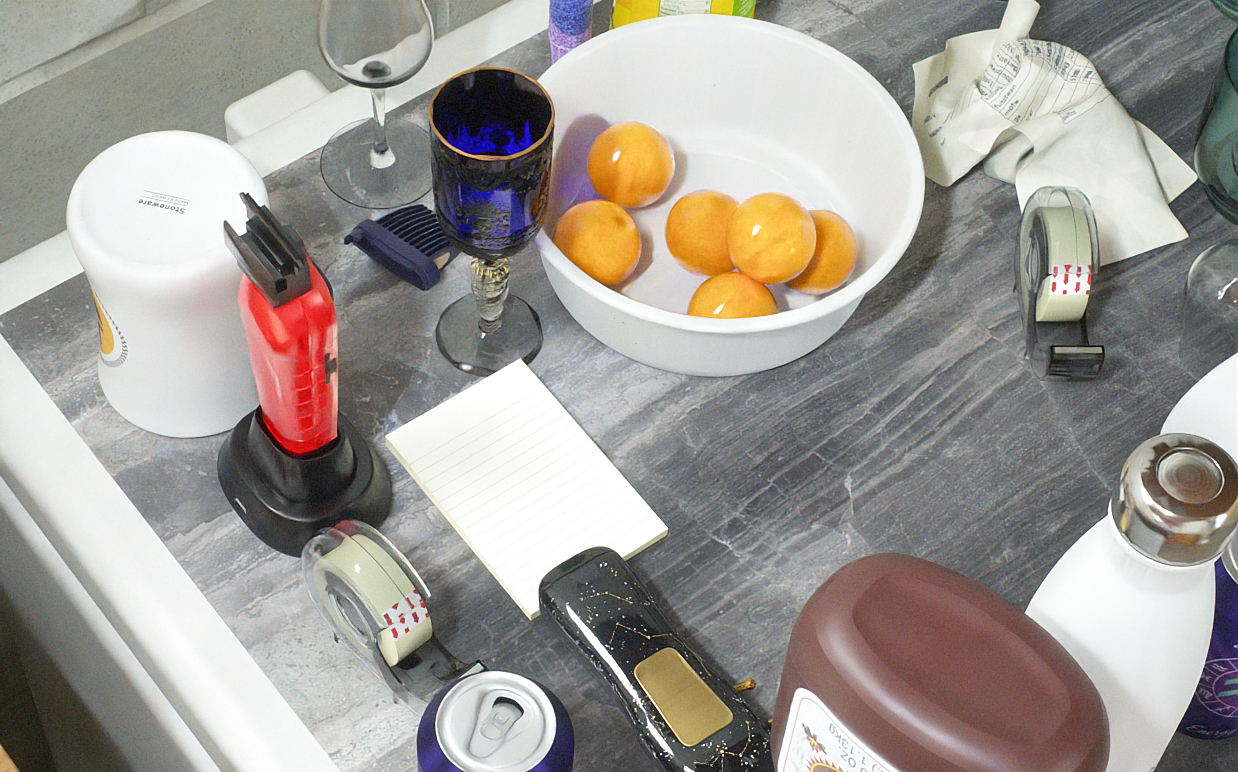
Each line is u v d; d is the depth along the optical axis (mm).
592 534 1046
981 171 1194
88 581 1054
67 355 1097
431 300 1127
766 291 1089
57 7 1256
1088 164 1167
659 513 1062
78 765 1389
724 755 951
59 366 1093
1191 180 1194
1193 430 1033
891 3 1263
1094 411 1108
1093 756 743
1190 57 1251
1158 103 1229
